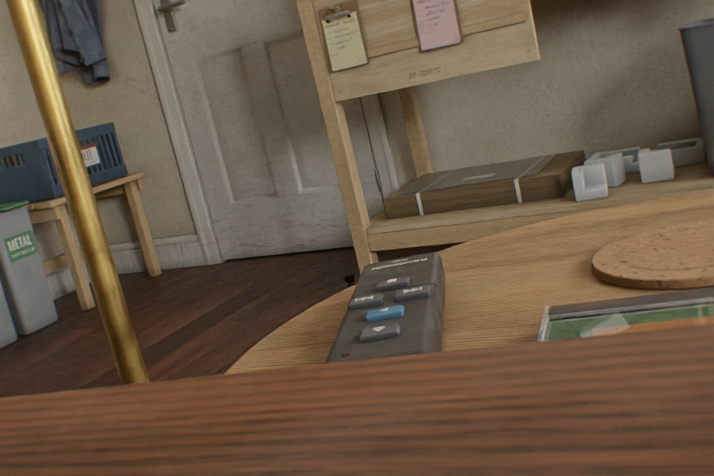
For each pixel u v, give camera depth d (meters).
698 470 0.082
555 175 2.114
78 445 0.137
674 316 0.303
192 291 2.934
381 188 2.893
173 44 3.130
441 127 2.733
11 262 2.808
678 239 0.408
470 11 1.991
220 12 2.996
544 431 0.098
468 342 0.350
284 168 3.059
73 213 0.574
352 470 0.102
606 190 2.003
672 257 0.382
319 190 3.018
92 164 3.130
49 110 0.559
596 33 2.430
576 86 2.499
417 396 0.119
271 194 3.130
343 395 0.127
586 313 0.326
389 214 2.355
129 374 0.596
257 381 0.144
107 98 3.351
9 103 3.284
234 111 3.094
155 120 3.271
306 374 0.141
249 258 3.274
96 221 0.578
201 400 0.142
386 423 0.112
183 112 3.198
